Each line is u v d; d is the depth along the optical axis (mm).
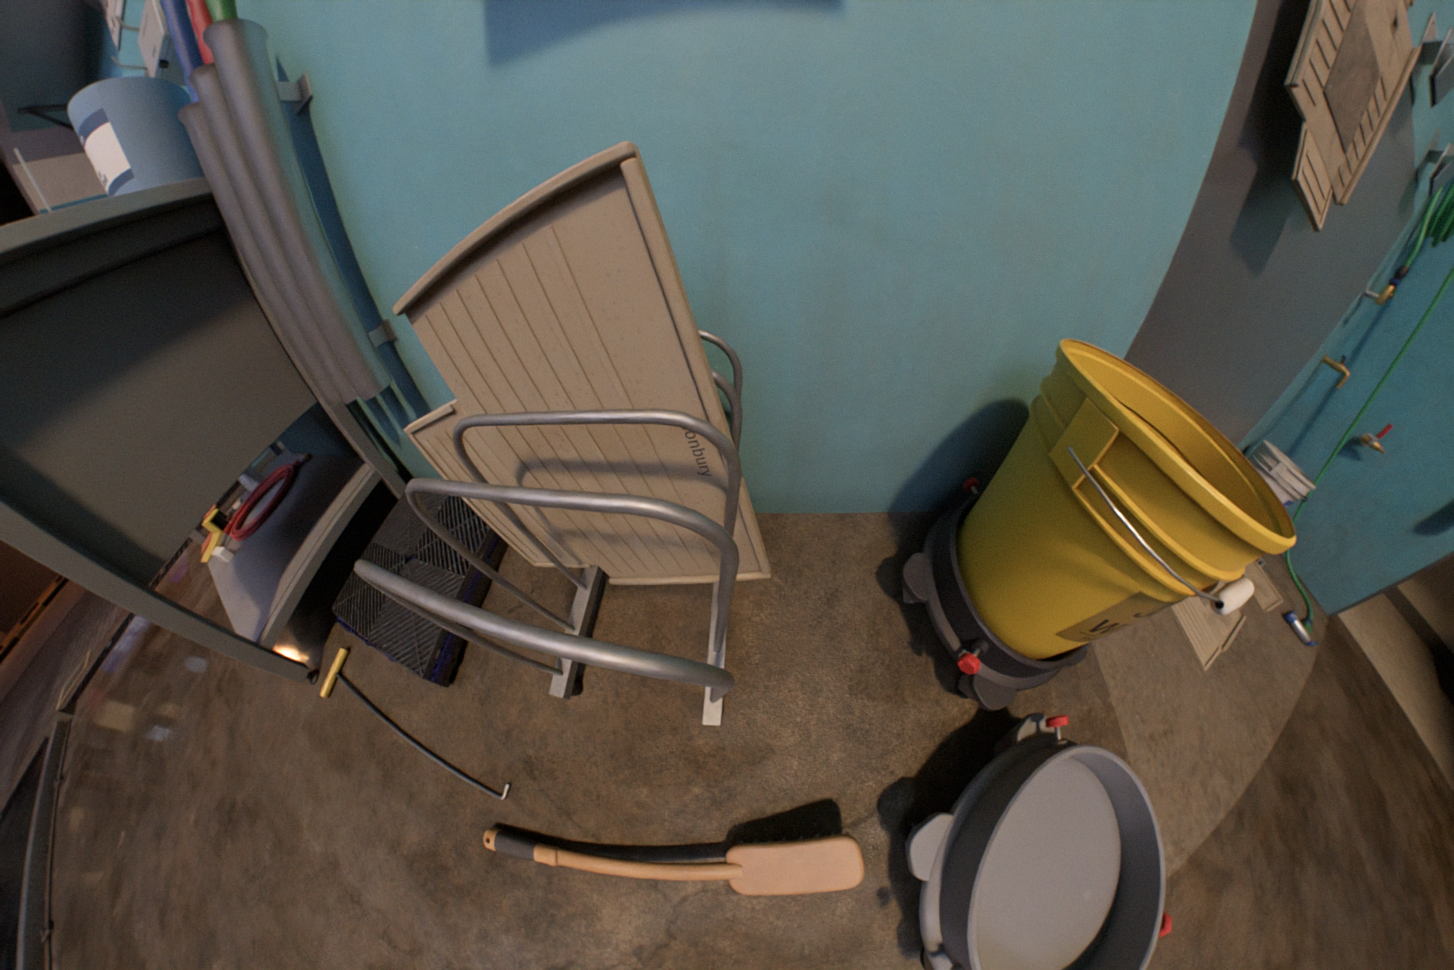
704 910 140
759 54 148
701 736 329
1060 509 184
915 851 133
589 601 435
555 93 168
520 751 286
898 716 318
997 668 257
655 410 193
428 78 117
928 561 403
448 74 122
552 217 159
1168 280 153
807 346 369
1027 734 188
